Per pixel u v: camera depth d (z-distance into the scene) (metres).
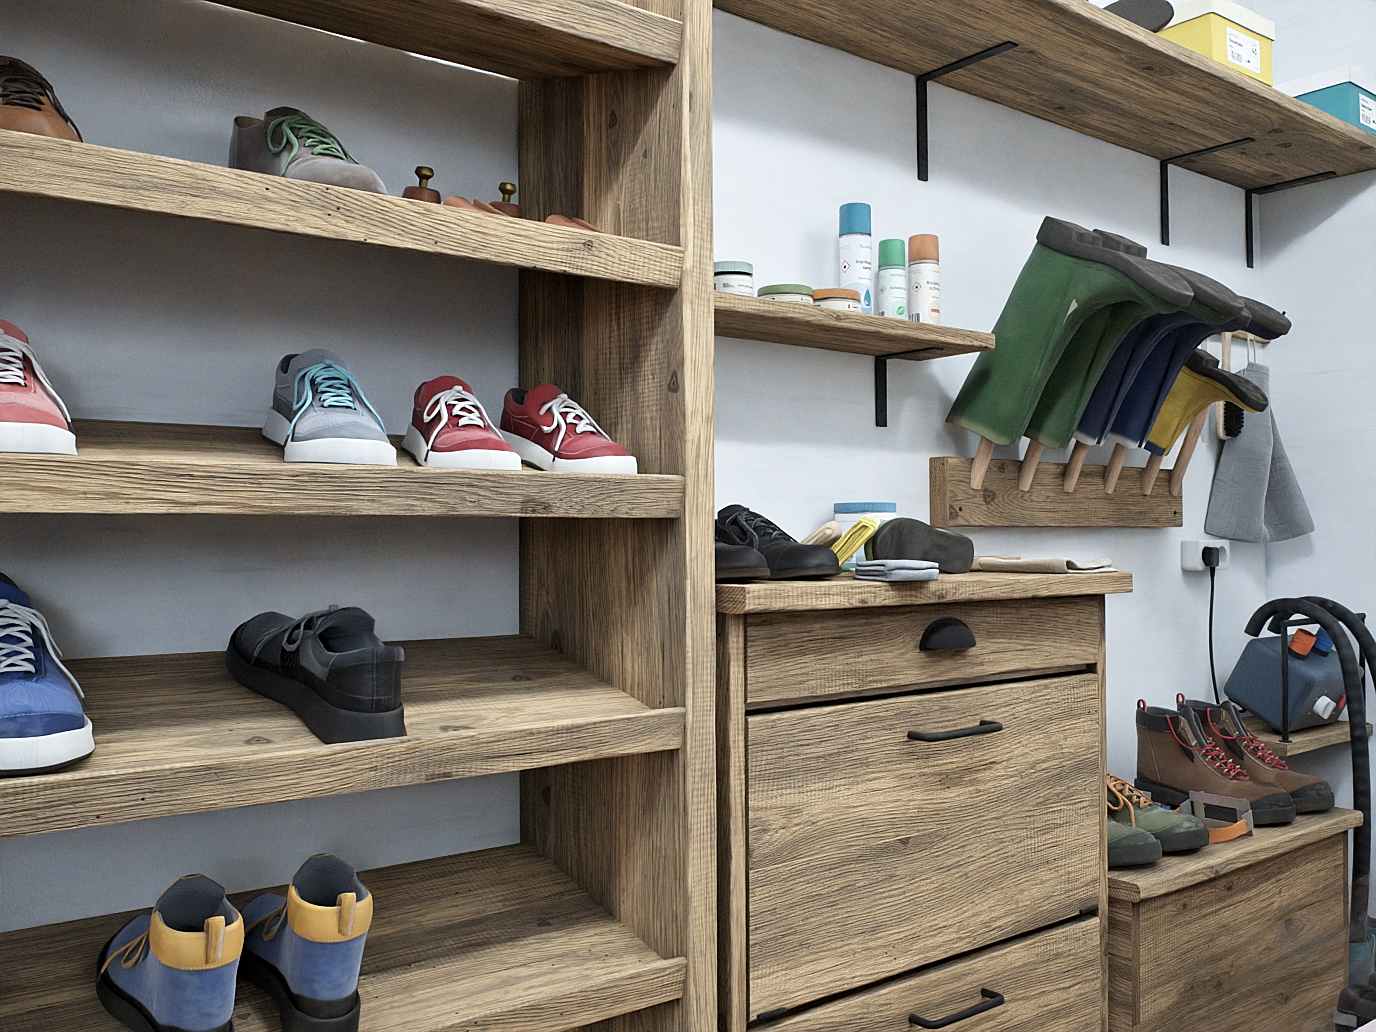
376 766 1.098
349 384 1.232
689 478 1.314
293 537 1.420
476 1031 1.152
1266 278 2.819
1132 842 1.837
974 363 2.069
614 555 1.420
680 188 1.326
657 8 1.363
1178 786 2.236
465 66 1.569
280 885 1.374
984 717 1.608
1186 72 2.076
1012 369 1.992
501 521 1.589
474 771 1.163
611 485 1.258
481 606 1.569
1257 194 2.831
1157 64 2.041
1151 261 1.886
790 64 1.921
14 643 1.039
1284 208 2.785
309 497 1.067
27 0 1.255
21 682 1.006
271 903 1.232
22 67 1.080
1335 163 2.584
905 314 1.944
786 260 1.907
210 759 1.008
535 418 1.359
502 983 1.246
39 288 1.259
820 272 1.952
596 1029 1.442
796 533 1.908
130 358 1.313
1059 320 1.943
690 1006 1.300
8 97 1.023
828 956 1.426
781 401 1.895
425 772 1.130
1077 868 1.729
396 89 1.510
